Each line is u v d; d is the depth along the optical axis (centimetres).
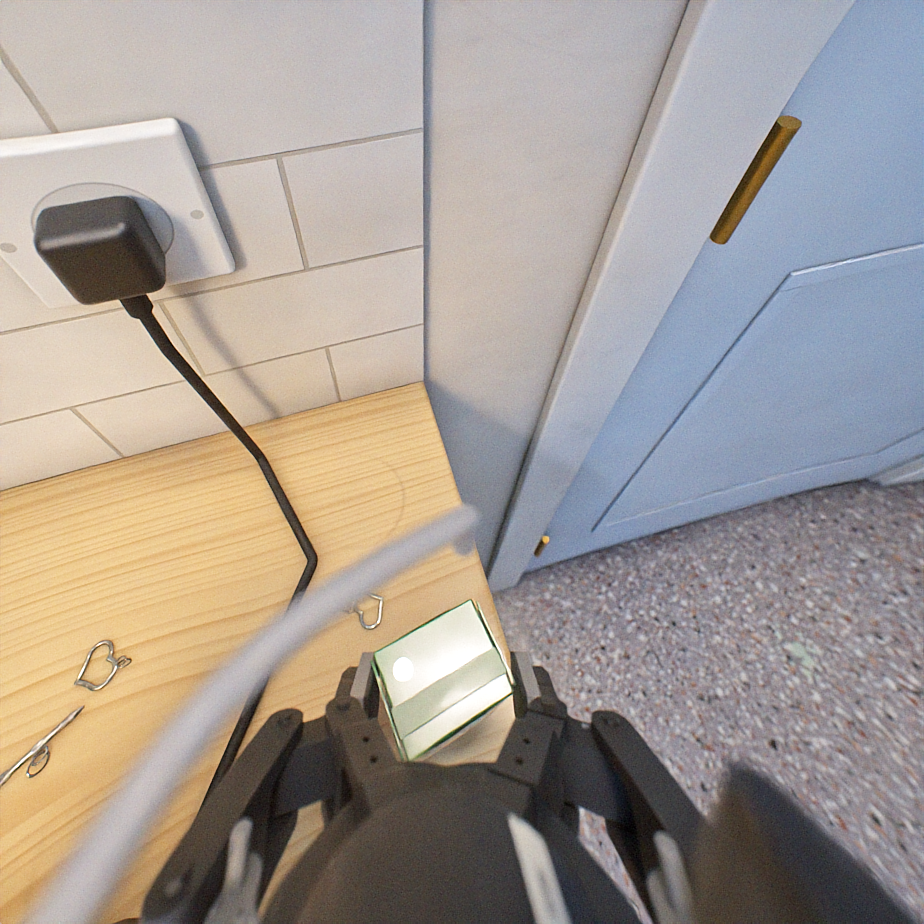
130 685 32.9
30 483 39.6
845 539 125.1
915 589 121.0
